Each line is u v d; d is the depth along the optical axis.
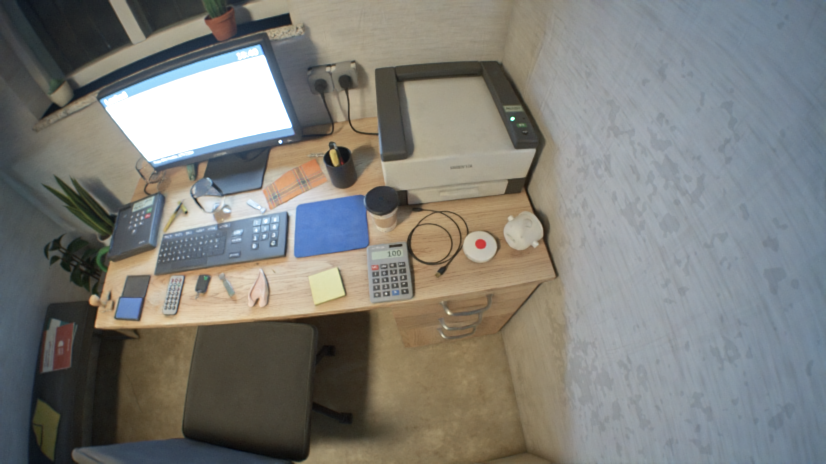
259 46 0.610
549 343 0.885
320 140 1.005
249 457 0.692
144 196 0.910
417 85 0.856
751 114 0.232
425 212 0.859
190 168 0.926
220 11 0.653
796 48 0.156
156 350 1.318
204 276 0.750
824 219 0.165
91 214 0.900
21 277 0.838
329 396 1.266
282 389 0.866
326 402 1.253
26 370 0.761
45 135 0.706
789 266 0.209
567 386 0.776
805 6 0.129
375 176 0.923
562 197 0.721
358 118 1.058
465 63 0.867
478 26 0.820
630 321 0.506
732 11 0.212
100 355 1.267
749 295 0.262
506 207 0.867
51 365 0.817
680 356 0.379
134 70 0.700
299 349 0.934
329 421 1.212
